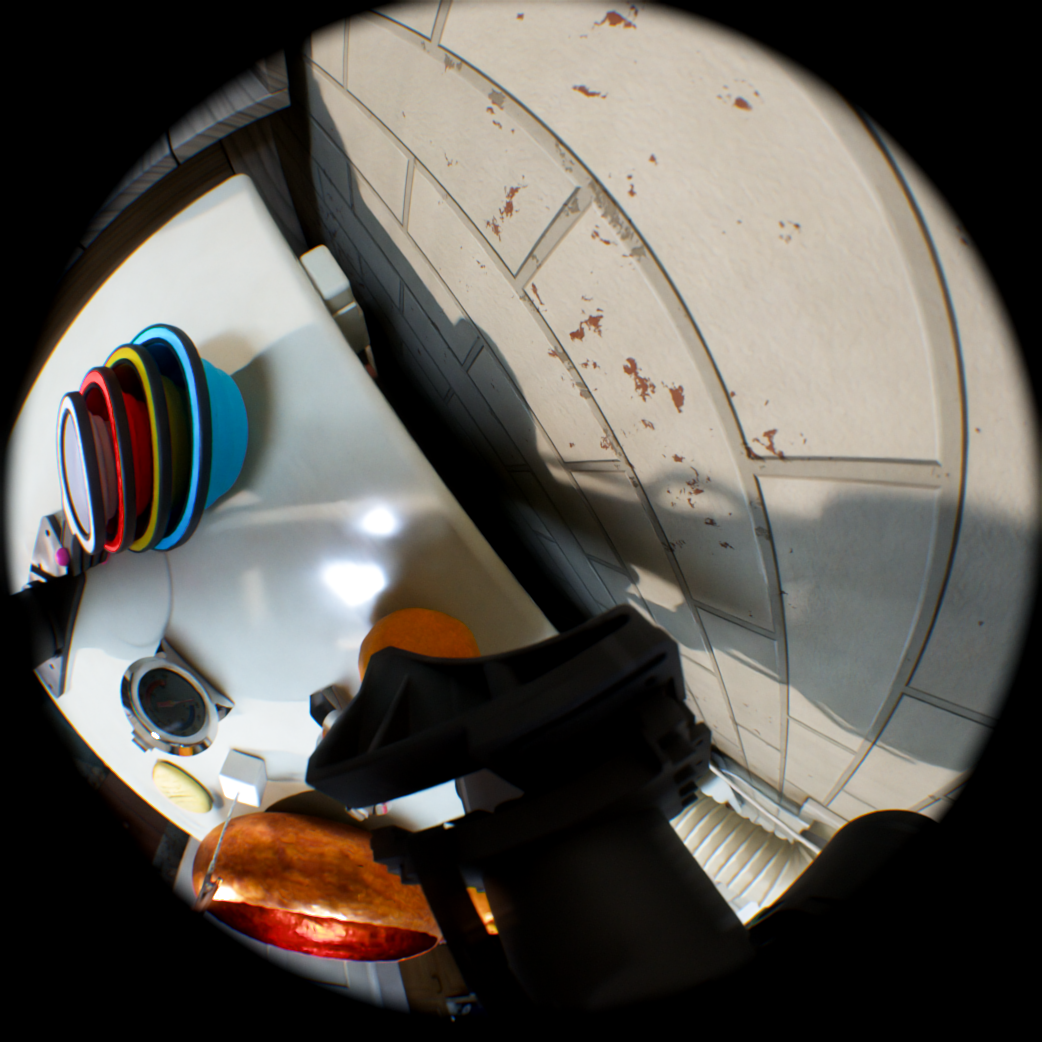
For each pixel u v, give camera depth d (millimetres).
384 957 87
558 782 70
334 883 93
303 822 134
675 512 161
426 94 64
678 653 63
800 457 80
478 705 83
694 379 100
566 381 167
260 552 153
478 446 425
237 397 115
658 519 180
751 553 126
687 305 82
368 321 498
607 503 223
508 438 306
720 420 101
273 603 157
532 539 532
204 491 90
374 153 122
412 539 186
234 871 62
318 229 359
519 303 150
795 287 50
